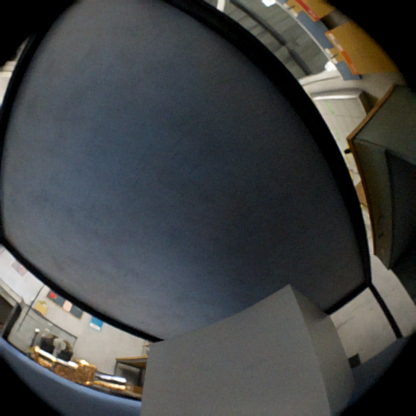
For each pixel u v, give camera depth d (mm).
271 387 119
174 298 626
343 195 386
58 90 255
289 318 176
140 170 374
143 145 346
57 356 846
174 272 543
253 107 303
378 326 715
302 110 268
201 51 243
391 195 298
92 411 114
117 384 1104
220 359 202
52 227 463
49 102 266
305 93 247
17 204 415
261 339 183
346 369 149
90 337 2410
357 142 336
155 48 236
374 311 844
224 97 295
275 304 207
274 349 159
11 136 287
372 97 409
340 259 537
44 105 267
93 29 184
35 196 401
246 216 434
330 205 414
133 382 2230
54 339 923
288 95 272
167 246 486
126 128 325
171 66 260
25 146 315
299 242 481
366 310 926
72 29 166
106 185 391
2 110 208
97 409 138
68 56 211
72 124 307
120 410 195
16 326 1079
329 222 444
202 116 316
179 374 225
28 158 335
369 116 311
